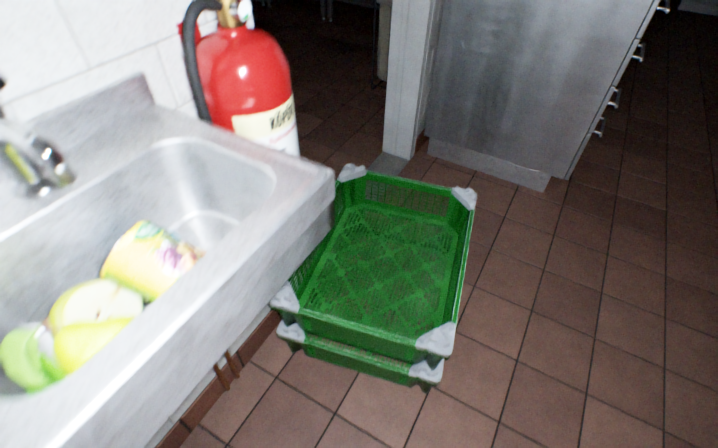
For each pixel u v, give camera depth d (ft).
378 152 6.427
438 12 4.975
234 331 1.381
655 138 6.997
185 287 1.177
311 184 1.521
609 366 3.970
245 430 3.447
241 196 1.795
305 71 8.421
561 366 3.954
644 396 3.770
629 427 3.568
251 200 1.775
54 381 1.235
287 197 1.472
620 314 4.405
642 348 4.122
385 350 3.338
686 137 7.054
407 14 4.836
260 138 1.997
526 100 5.111
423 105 5.849
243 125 1.922
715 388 3.847
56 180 1.238
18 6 1.359
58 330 1.255
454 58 5.226
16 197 1.426
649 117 7.513
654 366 3.986
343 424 3.507
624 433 3.531
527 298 4.515
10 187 1.434
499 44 4.844
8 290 1.358
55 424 0.900
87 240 1.546
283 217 1.394
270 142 2.042
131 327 1.080
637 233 5.310
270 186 1.623
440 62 5.355
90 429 0.944
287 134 2.106
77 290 1.311
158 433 3.003
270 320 3.961
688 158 6.593
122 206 1.632
